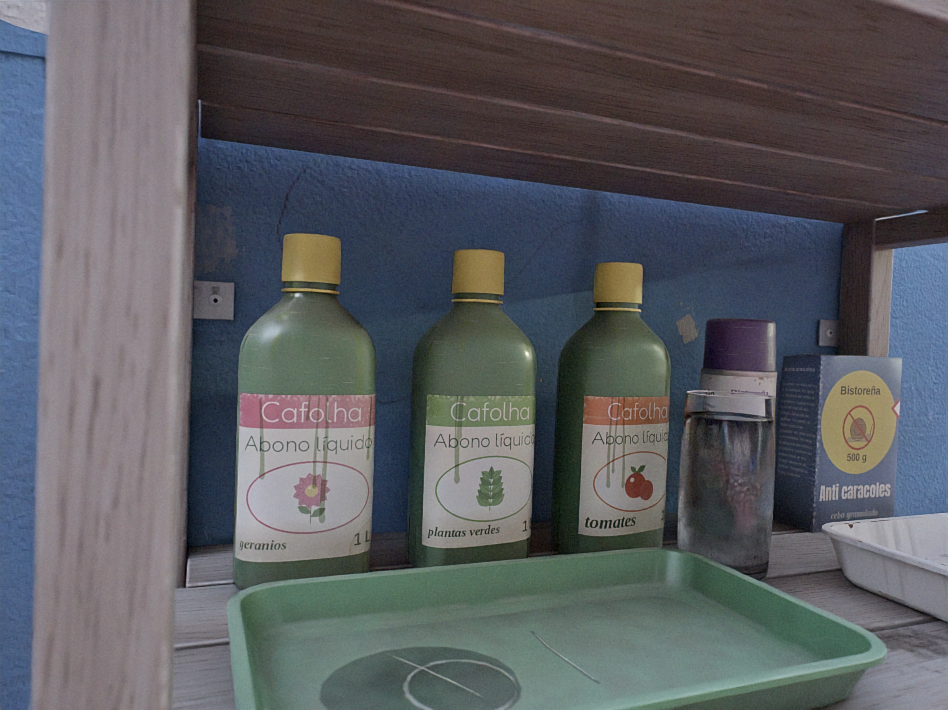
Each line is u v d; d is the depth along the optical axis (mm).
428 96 427
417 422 507
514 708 316
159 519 192
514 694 328
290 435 446
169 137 190
